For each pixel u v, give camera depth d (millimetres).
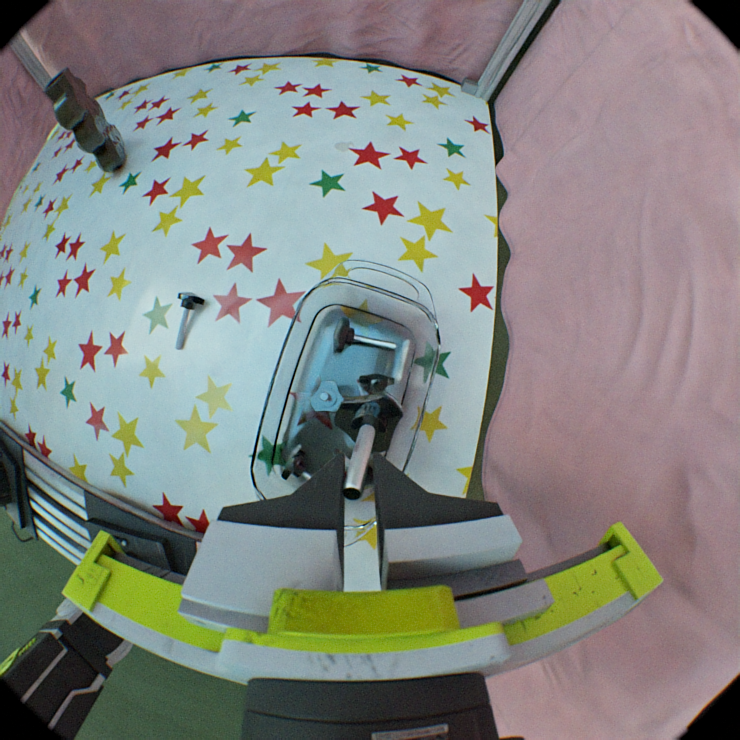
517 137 335
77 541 221
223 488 303
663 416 120
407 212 351
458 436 342
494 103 395
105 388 287
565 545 179
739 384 64
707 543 54
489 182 373
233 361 314
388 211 348
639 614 80
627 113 109
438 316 347
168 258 309
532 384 291
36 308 265
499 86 382
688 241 95
